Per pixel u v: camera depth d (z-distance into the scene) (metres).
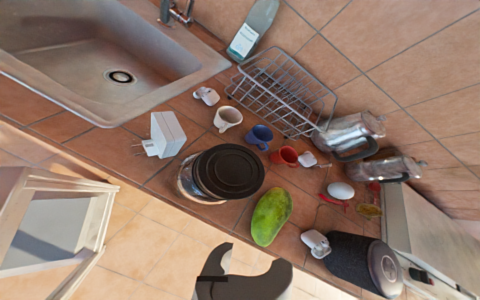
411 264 0.454
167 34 0.435
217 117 0.338
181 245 0.970
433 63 0.379
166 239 0.949
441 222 0.582
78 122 0.258
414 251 0.424
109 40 0.519
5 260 0.533
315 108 0.615
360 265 0.288
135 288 0.807
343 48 0.427
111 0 0.414
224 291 0.133
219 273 0.154
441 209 0.792
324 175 0.489
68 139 0.243
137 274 0.832
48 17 0.387
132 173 0.262
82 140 0.250
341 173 0.536
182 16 0.403
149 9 0.445
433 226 0.538
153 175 0.276
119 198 0.931
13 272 0.586
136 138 0.288
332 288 1.310
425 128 0.508
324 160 0.523
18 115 0.228
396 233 0.470
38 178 0.262
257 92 0.514
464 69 0.366
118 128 0.281
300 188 0.421
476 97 0.397
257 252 1.159
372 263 0.283
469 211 0.725
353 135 0.452
